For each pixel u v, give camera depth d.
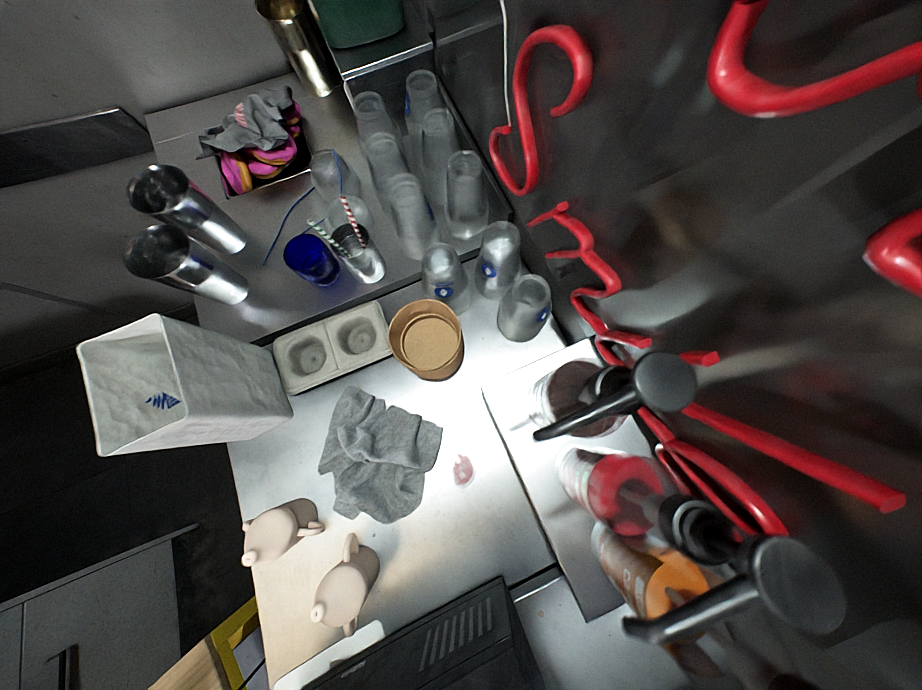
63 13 0.714
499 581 0.551
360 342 0.696
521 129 0.421
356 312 0.672
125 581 1.127
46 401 1.578
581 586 0.414
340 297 0.727
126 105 0.859
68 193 0.989
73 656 0.980
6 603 0.911
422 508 0.609
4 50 0.733
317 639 0.561
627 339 0.389
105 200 1.037
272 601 0.577
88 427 1.541
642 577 0.303
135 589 1.143
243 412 0.518
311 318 0.723
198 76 0.855
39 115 0.829
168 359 0.561
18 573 1.400
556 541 0.427
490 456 0.630
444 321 0.584
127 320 1.534
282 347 0.657
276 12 0.771
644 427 0.462
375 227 0.772
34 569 1.401
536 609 0.563
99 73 0.797
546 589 0.570
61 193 0.984
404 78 0.713
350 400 0.639
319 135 0.851
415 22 0.689
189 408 0.425
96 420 0.423
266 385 0.617
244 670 1.078
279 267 0.751
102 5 0.719
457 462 0.628
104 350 0.474
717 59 0.185
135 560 1.169
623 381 0.238
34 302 1.278
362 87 0.694
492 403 0.477
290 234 0.774
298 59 0.788
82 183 0.977
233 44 0.827
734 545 0.183
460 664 0.412
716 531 0.200
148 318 0.460
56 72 0.778
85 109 0.843
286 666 0.554
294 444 0.645
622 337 0.399
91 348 0.460
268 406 0.590
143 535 1.415
